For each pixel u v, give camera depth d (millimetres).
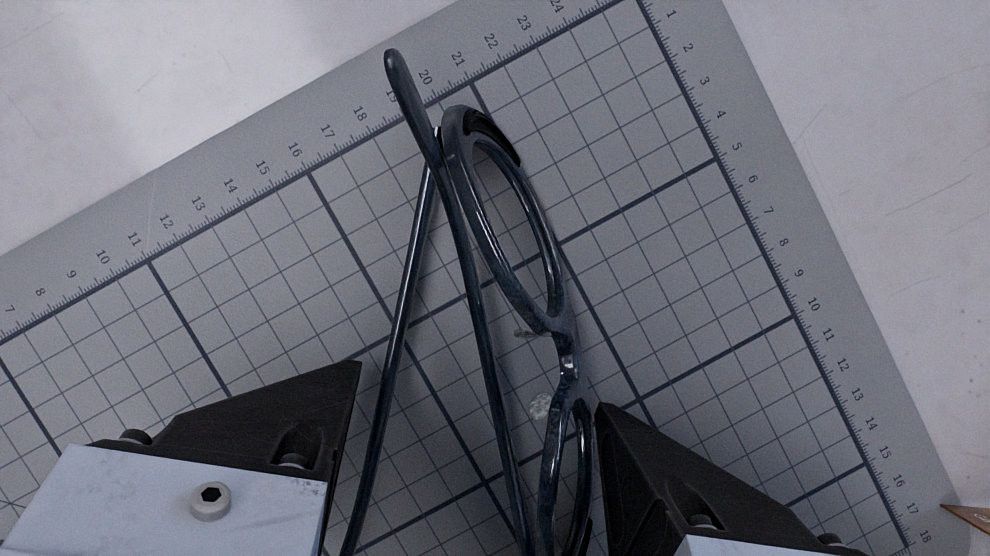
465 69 187
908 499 205
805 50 192
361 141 188
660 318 197
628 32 188
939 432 206
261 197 189
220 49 186
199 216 189
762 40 192
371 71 186
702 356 198
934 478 205
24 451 194
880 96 194
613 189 192
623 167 192
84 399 193
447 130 168
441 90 188
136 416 194
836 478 204
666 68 189
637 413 199
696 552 123
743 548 126
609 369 198
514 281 159
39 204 189
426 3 187
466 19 186
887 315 201
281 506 112
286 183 189
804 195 194
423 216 182
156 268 190
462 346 195
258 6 186
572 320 183
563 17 187
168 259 190
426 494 200
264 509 111
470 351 196
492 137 180
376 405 185
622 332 197
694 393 199
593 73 189
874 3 192
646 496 147
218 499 107
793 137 195
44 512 102
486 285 194
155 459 114
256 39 187
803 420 202
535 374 197
